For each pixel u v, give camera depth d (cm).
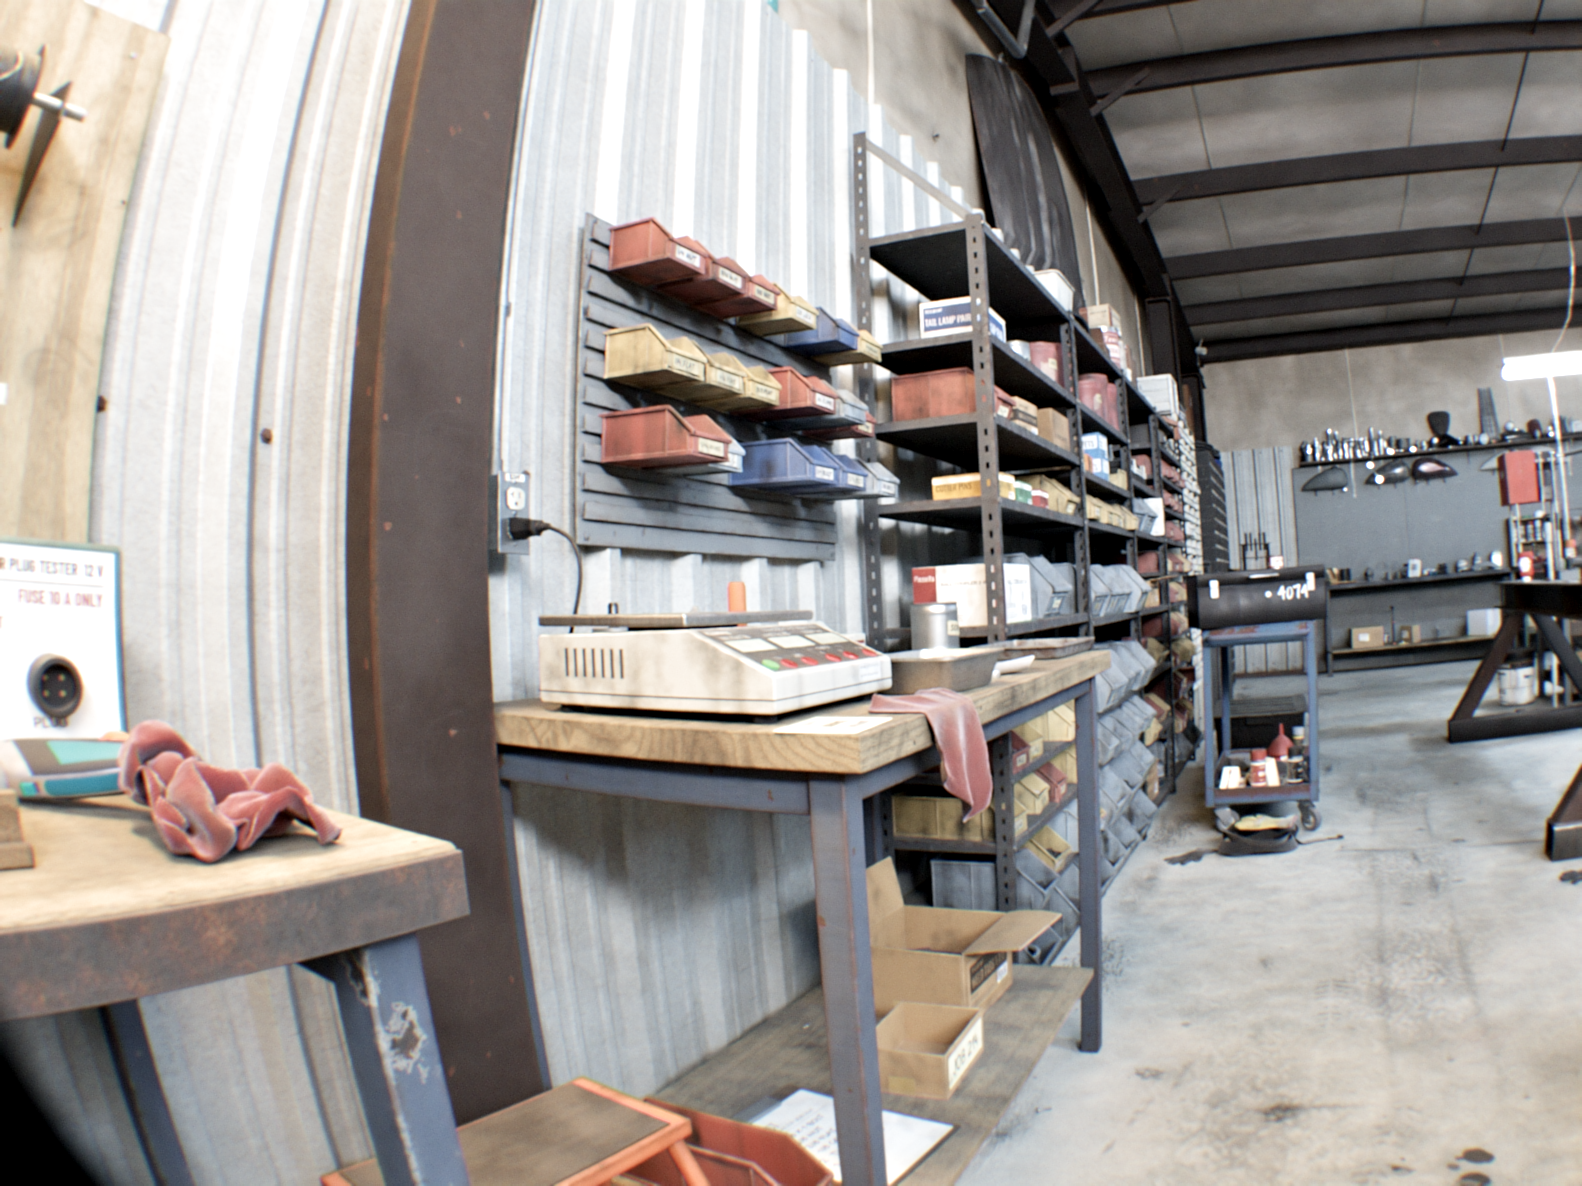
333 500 101.8
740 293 166.1
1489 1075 136.4
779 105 219.0
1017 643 207.9
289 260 96.7
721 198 192.8
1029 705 151.8
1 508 56.9
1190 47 533.9
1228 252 814.4
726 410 178.1
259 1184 67.5
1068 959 242.5
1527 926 204.6
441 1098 39.4
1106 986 220.1
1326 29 502.5
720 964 159.5
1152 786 413.0
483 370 106.4
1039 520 296.3
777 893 181.3
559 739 101.2
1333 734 567.9
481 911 94.3
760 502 189.4
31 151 58.3
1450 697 651.7
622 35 159.9
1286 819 323.4
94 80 64.9
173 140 79.4
